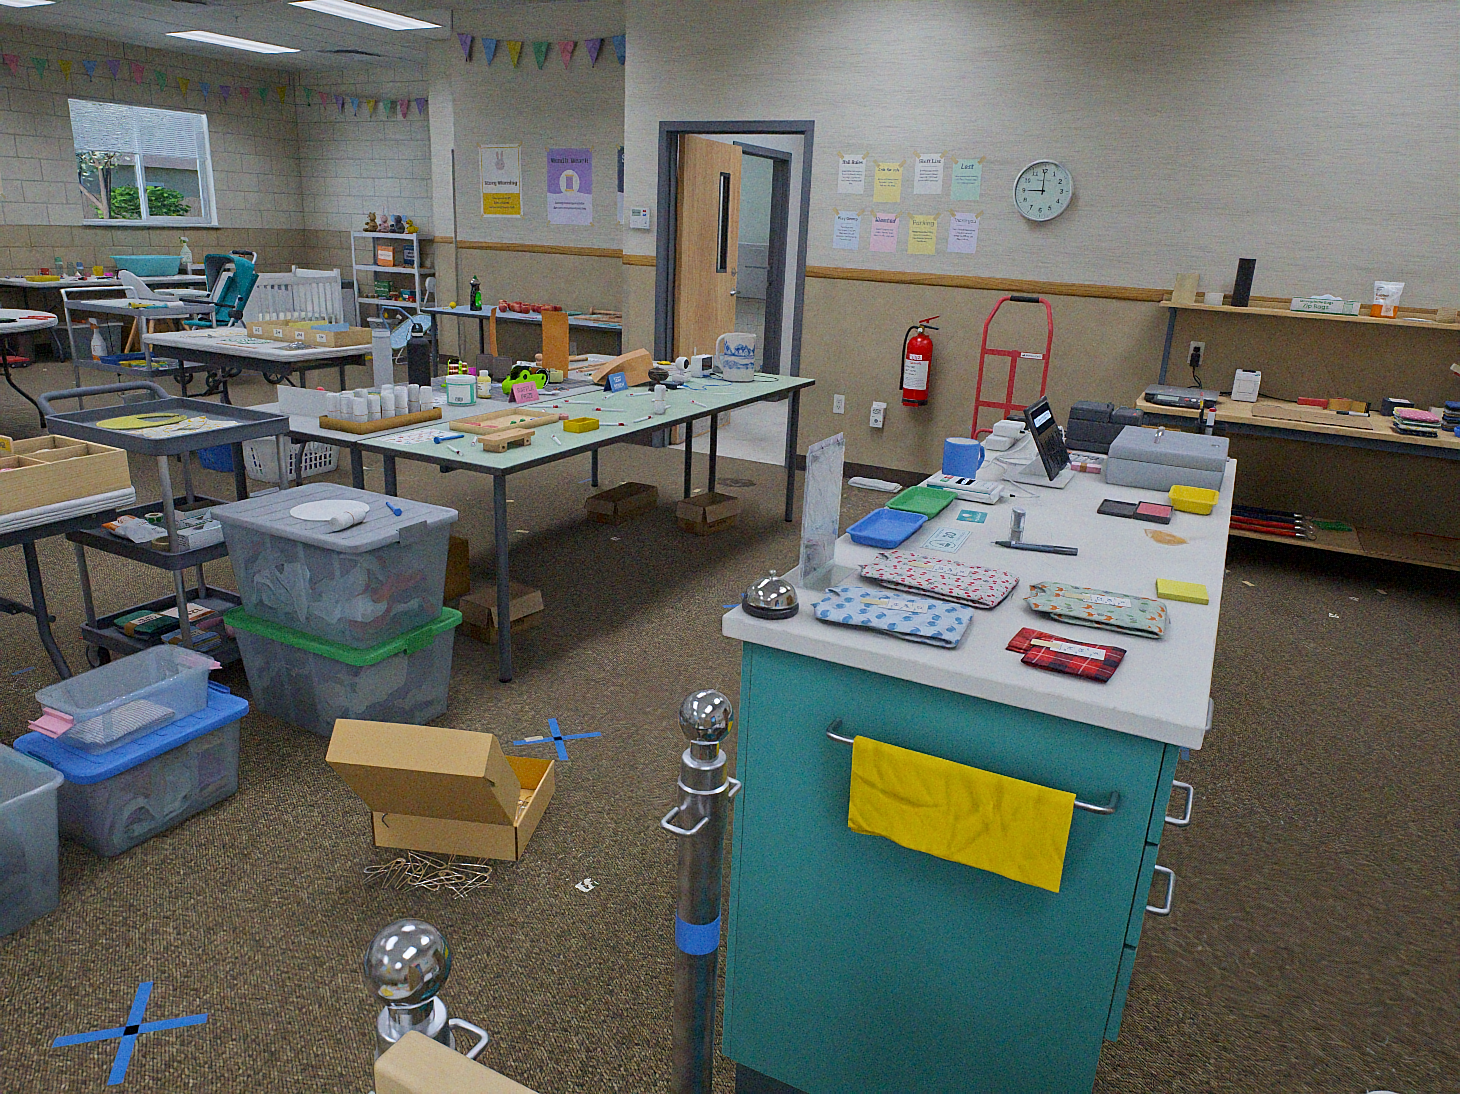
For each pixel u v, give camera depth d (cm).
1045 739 128.3
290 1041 179.2
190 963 196.4
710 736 102.4
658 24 595.1
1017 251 535.3
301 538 259.6
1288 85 460.3
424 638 280.0
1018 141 520.7
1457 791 282.6
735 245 717.6
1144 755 122.9
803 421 618.9
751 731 149.4
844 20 545.1
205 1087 168.5
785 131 580.2
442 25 835.2
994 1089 146.0
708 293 688.7
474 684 321.2
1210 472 223.3
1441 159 441.0
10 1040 175.3
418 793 219.2
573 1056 179.4
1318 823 263.9
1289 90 460.6
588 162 754.0
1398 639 395.3
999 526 195.3
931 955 145.0
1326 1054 186.6
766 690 146.2
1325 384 485.0
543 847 239.4
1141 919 128.8
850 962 152.1
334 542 254.2
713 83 589.0
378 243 1160.0
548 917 215.3
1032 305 539.0
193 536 284.1
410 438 325.7
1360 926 223.3
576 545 463.4
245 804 250.3
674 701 316.3
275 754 274.1
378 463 597.1
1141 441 237.0
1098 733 124.9
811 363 606.6
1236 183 480.4
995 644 138.2
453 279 971.1
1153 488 230.1
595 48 722.4
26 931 202.2
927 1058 150.1
